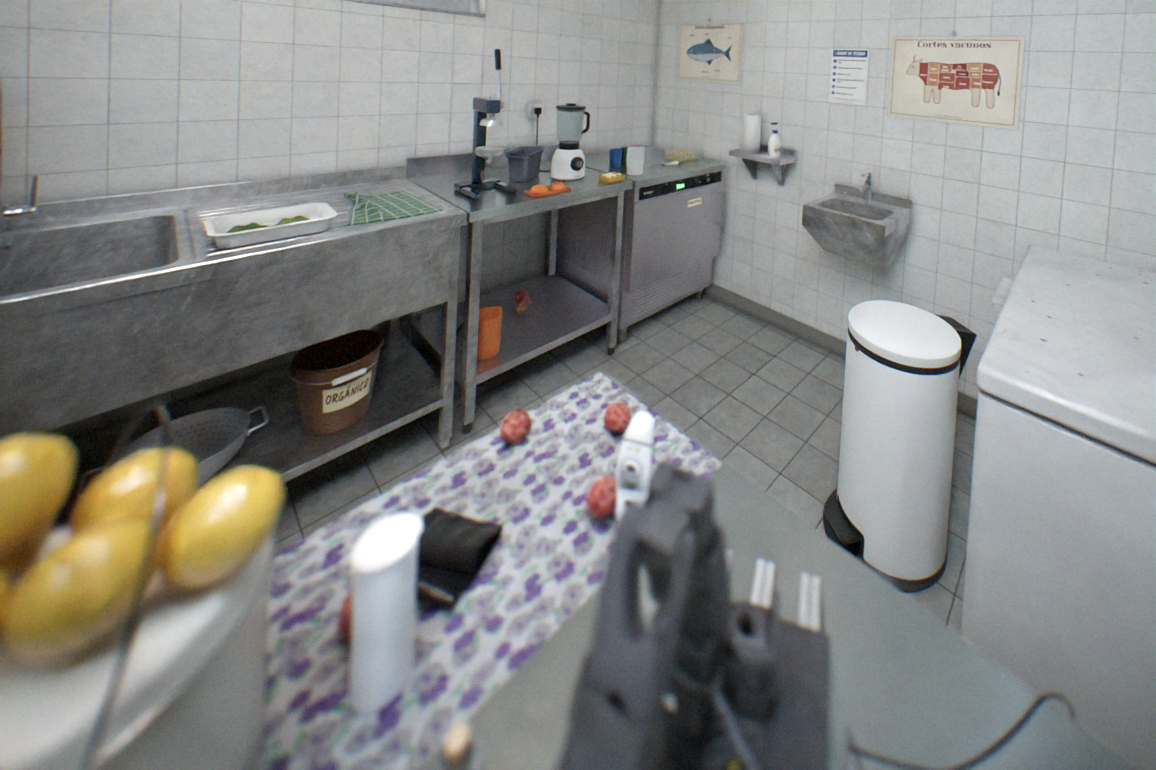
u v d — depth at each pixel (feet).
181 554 1.039
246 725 1.169
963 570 4.687
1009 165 6.597
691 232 9.068
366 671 1.357
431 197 6.269
